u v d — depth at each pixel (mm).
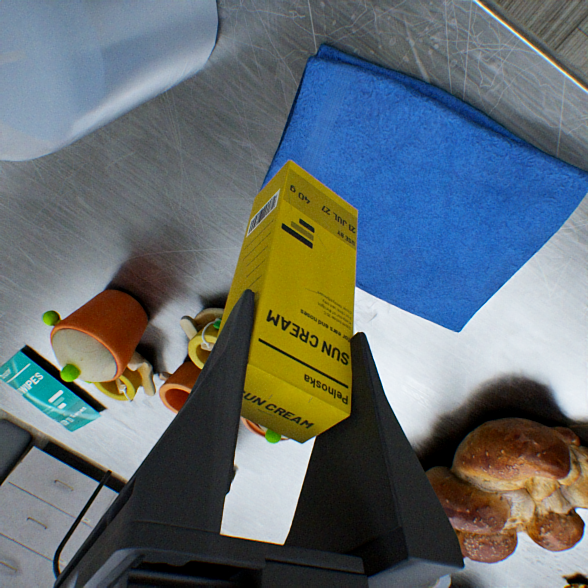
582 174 277
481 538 443
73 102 191
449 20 264
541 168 279
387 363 434
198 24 271
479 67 273
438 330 395
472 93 282
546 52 262
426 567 130
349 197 321
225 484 112
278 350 154
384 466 142
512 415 430
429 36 271
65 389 602
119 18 206
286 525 679
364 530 141
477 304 346
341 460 162
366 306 401
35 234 458
